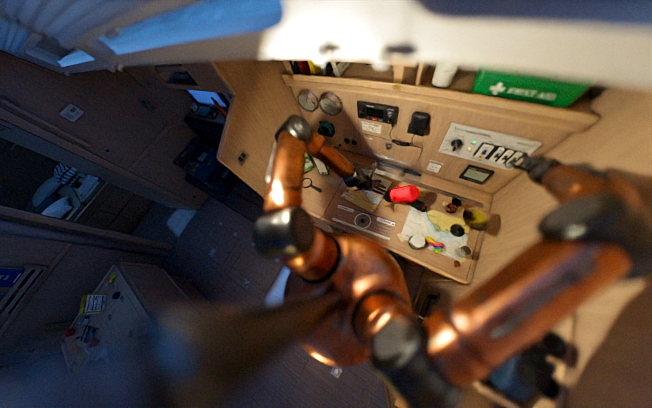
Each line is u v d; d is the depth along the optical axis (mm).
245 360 93
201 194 2378
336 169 660
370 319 347
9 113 947
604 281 171
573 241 195
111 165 1478
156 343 70
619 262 168
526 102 459
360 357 411
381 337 292
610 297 260
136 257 1917
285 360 1463
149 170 1761
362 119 866
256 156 885
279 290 1726
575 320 295
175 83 1154
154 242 2032
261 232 378
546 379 264
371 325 342
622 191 208
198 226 2302
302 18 215
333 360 412
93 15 291
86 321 1236
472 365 199
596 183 235
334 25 212
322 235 455
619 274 169
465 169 791
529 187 590
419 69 535
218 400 76
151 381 58
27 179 2473
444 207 882
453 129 660
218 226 2220
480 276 679
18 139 1166
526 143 558
